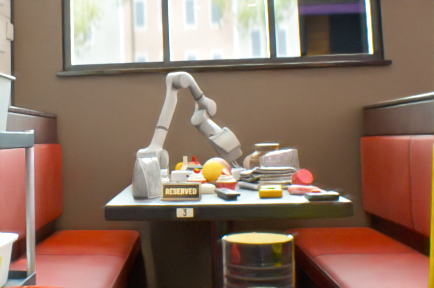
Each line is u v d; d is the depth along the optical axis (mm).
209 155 3180
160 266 3171
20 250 2588
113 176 3248
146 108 3251
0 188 2152
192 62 3279
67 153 3296
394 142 2515
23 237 2484
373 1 3158
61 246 2690
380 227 2887
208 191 2031
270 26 3232
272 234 630
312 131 3109
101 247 2646
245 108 3172
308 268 2389
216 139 2393
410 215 2329
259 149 2483
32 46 3375
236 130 3170
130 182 3231
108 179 3251
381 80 3076
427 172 2147
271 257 570
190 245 3156
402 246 2425
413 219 2300
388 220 2636
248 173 2166
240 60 3240
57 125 3317
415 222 2279
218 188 2051
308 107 3123
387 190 2598
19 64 3378
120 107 3273
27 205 1704
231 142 2354
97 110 3290
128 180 3234
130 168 3238
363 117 3075
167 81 2446
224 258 600
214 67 3192
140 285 3178
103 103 3289
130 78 3277
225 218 1713
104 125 3278
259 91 3168
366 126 3020
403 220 2415
